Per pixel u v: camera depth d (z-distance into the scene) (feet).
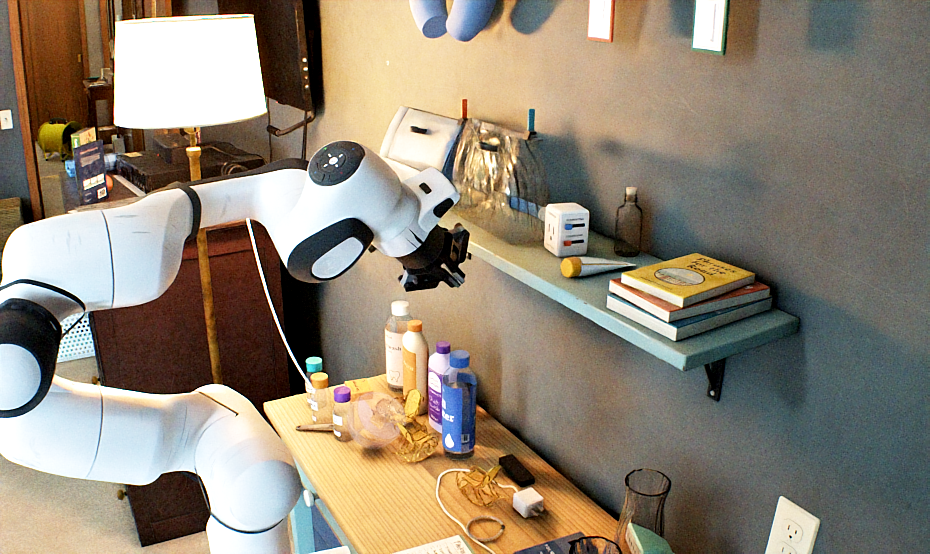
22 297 2.357
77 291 2.465
